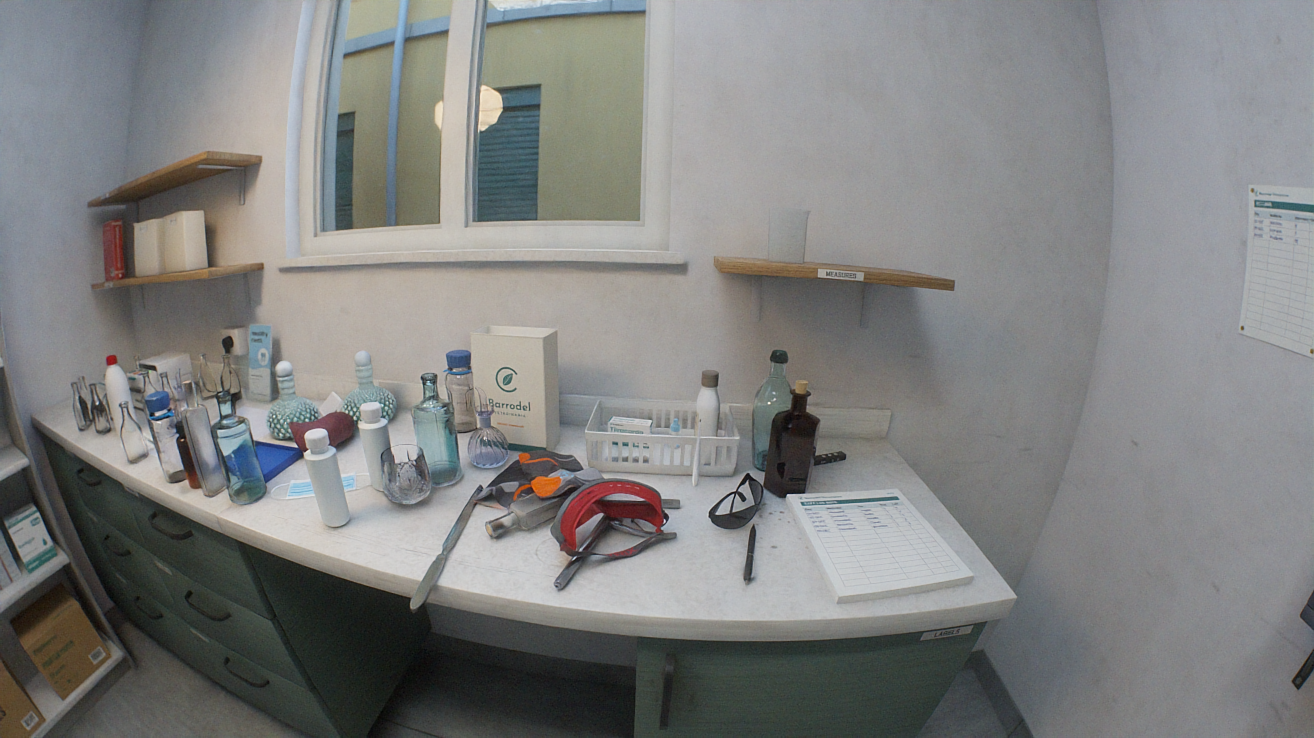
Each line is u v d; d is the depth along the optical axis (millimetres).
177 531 619
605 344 997
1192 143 481
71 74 608
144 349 1173
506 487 723
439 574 529
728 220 910
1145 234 682
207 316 1095
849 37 785
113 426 746
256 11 843
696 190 901
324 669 753
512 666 1289
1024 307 882
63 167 708
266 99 913
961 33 743
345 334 1053
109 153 902
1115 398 799
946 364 936
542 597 512
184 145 962
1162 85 521
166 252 916
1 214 481
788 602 507
